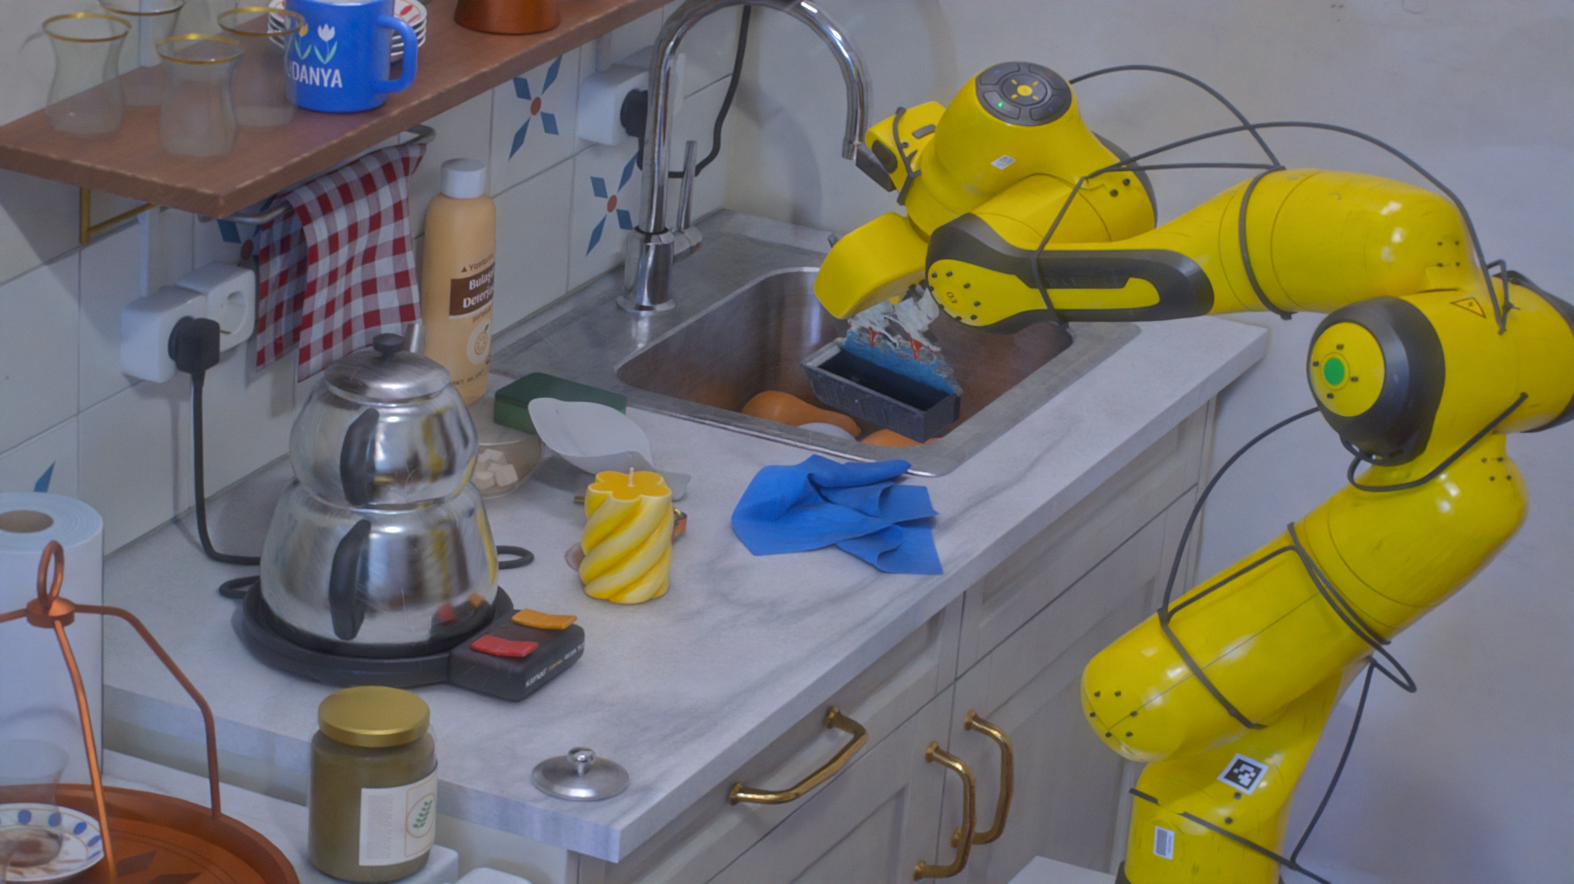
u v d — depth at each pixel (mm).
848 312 3484
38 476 3531
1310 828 3344
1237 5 4196
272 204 3662
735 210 4526
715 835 3556
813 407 4346
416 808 3242
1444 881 4464
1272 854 3292
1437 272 3065
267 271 3703
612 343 4150
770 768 3618
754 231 4451
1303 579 3117
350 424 3367
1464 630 4345
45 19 3373
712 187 4470
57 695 3305
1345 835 4494
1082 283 3218
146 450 3664
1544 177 4127
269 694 3451
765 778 3631
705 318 4241
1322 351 3015
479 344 3978
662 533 3625
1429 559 3054
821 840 3754
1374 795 4461
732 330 4297
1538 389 3044
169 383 3667
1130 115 4290
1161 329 4272
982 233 3281
